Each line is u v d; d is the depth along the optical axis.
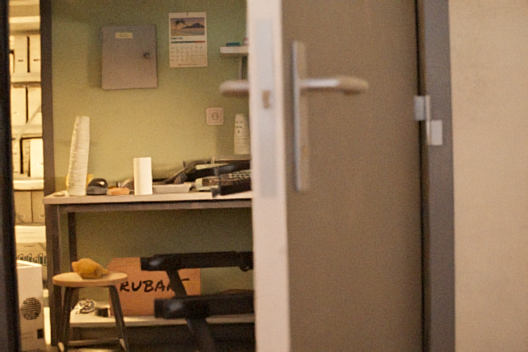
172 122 4.739
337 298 1.457
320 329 1.373
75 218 4.681
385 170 1.762
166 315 1.939
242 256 2.703
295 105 1.268
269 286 1.247
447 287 2.082
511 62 2.082
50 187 4.706
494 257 2.098
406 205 1.934
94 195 4.198
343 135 1.496
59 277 3.882
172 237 4.763
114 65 4.641
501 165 2.090
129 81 4.649
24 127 6.155
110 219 4.741
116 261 4.459
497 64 2.081
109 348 4.685
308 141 1.328
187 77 4.734
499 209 2.094
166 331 4.771
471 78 2.079
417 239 2.038
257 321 1.255
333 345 1.435
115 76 4.644
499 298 2.103
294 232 1.267
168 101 4.734
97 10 4.695
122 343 3.985
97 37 4.700
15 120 6.207
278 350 1.248
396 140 1.853
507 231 2.097
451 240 2.078
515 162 2.092
